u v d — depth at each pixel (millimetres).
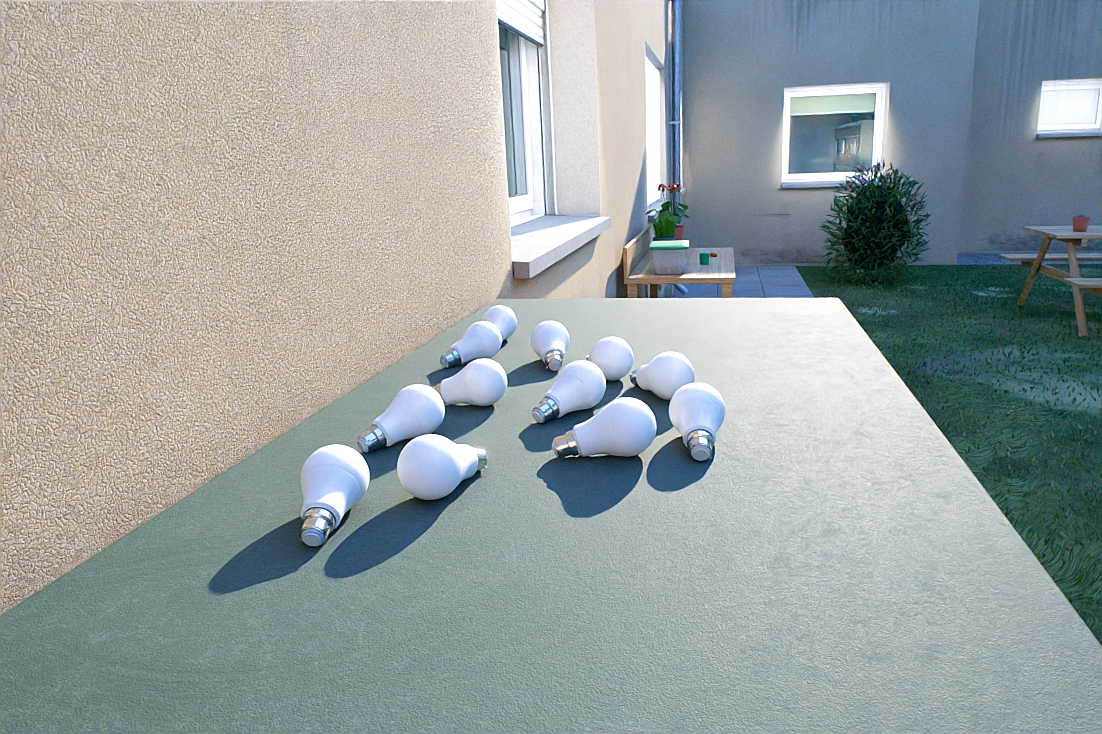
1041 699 389
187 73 721
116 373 644
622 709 402
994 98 9008
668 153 6802
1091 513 2741
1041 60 8772
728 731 382
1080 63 8683
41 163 565
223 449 789
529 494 672
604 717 397
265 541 608
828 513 608
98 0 612
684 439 742
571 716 399
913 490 640
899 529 576
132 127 654
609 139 3360
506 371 1074
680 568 539
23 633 492
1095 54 8619
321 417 911
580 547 576
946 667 419
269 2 848
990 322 5848
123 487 654
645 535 589
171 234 707
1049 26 8651
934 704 391
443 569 553
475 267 1585
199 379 750
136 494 669
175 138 708
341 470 629
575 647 457
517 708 407
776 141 8825
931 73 8239
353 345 1067
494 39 1679
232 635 483
